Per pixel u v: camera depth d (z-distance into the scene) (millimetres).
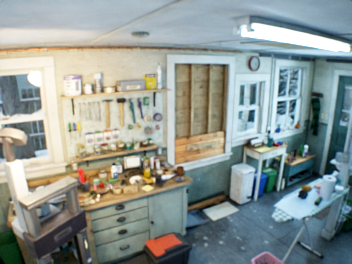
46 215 1688
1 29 1182
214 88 3419
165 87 2972
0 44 1862
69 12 968
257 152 3657
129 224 2455
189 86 3210
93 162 2730
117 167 2784
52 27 1309
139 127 2875
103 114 2650
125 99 2678
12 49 2071
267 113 4018
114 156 2850
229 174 3888
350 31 1236
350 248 2550
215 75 3377
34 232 1409
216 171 3725
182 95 3189
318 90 4453
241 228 3148
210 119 3456
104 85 2604
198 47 3060
